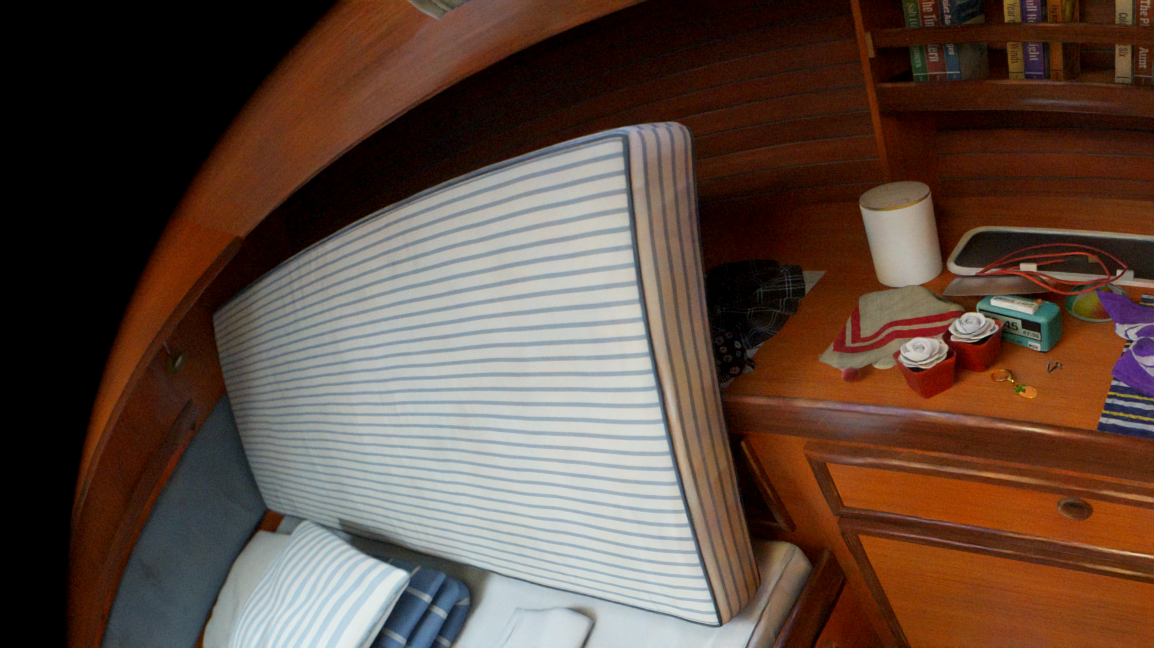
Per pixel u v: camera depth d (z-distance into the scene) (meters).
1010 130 1.036
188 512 0.887
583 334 0.644
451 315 0.652
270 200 0.469
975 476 0.848
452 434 0.794
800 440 0.887
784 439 0.892
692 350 0.713
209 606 1.021
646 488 0.778
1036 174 1.107
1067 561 0.977
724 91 0.961
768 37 0.877
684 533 0.822
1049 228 1.055
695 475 0.787
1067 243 1.025
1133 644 1.165
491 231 0.567
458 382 0.725
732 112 1.001
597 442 0.743
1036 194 1.141
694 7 0.799
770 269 1.028
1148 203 1.118
